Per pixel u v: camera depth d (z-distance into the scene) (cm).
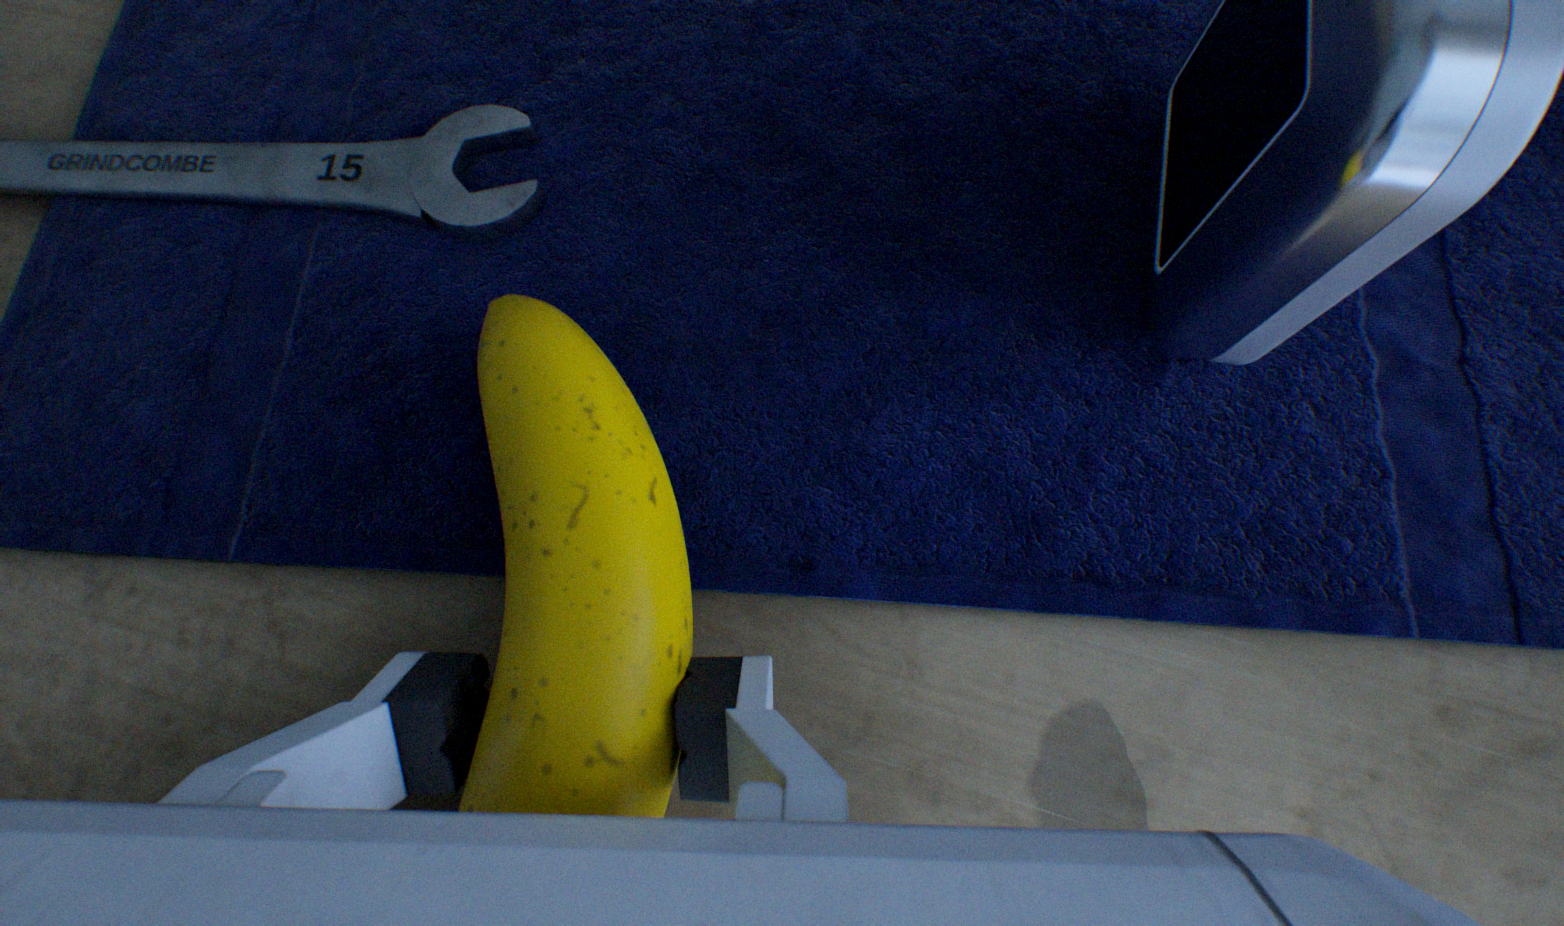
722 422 16.0
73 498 16.6
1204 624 14.4
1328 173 9.7
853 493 15.4
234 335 17.4
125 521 16.3
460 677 12.4
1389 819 13.4
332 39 19.8
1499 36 8.4
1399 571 14.2
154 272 18.1
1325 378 15.3
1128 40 18.0
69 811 8.2
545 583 11.4
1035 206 16.9
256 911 6.9
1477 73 8.5
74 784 15.2
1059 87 17.7
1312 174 9.9
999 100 17.8
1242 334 13.1
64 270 18.3
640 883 7.1
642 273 17.1
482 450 16.2
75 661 16.0
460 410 16.5
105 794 15.1
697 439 15.9
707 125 18.2
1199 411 15.3
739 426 16.0
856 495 15.4
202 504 16.3
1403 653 14.1
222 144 18.4
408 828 7.9
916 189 17.3
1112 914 6.7
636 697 11.1
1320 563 14.3
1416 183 9.2
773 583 15.0
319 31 19.9
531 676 11.1
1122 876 7.0
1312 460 14.9
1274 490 14.8
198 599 16.2
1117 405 15.5
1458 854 13.2
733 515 15.4
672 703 11.6
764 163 17.7
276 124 19.1
